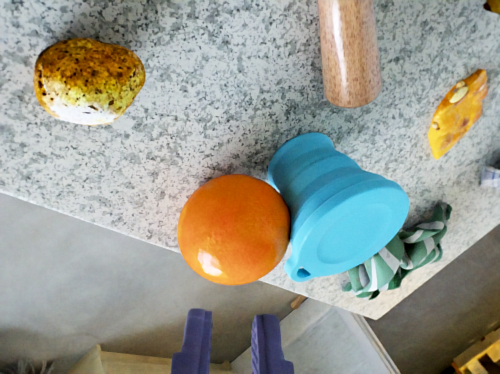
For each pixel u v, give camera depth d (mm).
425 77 381
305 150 355
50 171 294
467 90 403
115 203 334
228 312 2352
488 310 4267
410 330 3728
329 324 2506
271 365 196
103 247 1676
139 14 252
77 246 1621
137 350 2237
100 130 289
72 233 1571
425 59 367
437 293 3416
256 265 318
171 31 265
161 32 263
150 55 270
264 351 205
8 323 1738
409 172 466
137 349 2231
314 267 343
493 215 620
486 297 3976
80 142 289
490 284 3785
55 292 1730
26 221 1460
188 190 356
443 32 355
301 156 352
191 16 264
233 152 348
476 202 573
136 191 335
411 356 4235
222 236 309
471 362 4854
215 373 2504
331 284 560
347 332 2437
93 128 286
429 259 569
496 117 464
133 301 1964
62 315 1835
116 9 245
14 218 1433
